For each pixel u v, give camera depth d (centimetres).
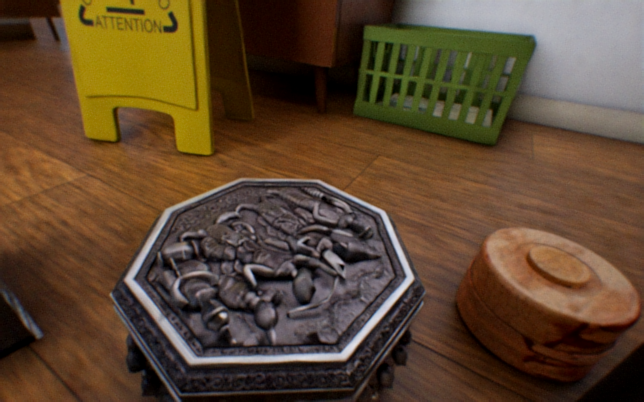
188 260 20.1
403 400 24.7
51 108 77.3
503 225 45.7
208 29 66.4
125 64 54.6
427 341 29.2
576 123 83.8
